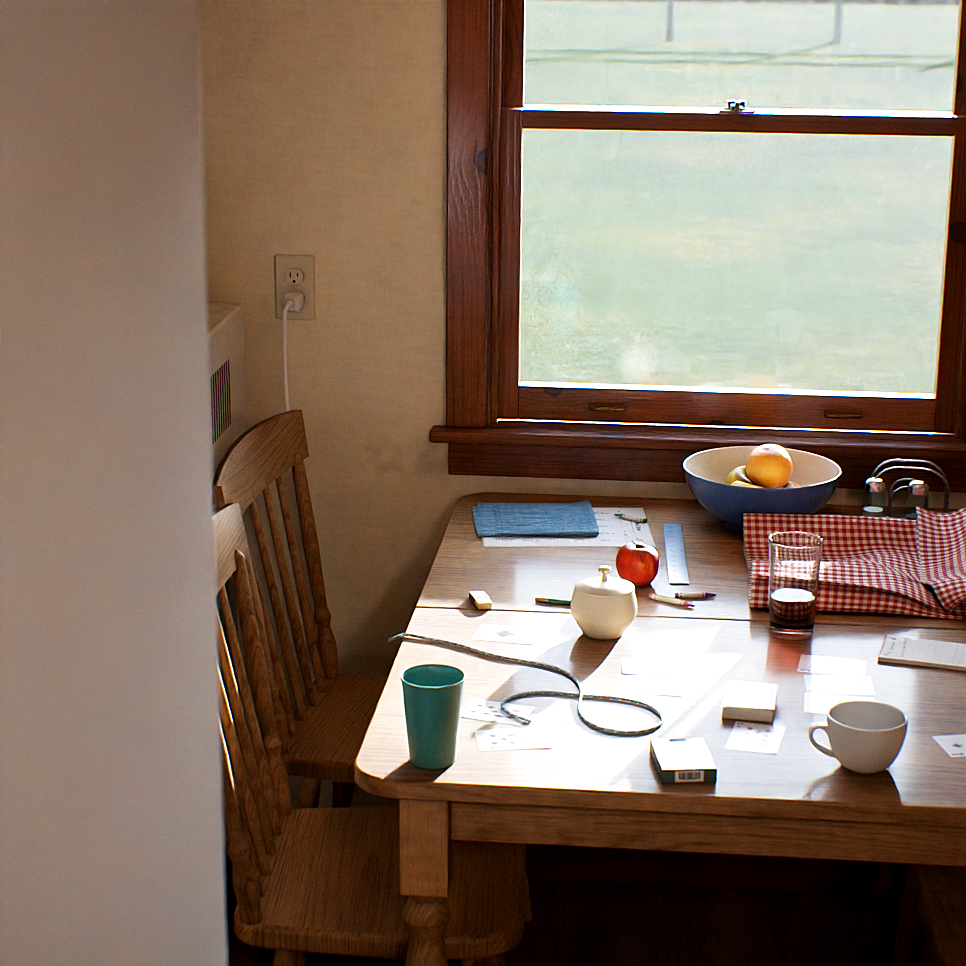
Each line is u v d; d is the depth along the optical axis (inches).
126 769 45.16
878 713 97.68
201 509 52.62
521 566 125.06
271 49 135.28
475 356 138.99
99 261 41.64
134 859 46.16
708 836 97.18
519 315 140.65
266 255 139.22
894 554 125.85
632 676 107.61
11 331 35.72
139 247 45.07
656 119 135.92
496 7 133.90
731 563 125.92
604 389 141.43
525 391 142.04
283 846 114.93
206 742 54.09
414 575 144.62
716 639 113.08
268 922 106.46
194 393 51.36
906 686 106.57
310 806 128.79
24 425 36.66
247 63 135.70
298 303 138.27
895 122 134.42
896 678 107.65
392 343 140.05
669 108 138.03
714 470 136.53
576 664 109.26
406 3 133.56
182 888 51.51
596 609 111.73
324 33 134.64
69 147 39.15
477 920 106.83
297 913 107.42
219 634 110.64
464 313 138.23
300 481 136.63
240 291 140.11
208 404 53.17
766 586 117.70
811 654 110.96
